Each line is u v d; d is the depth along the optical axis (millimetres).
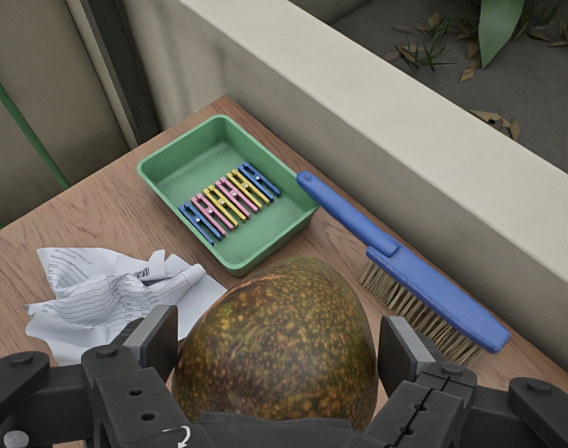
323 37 624
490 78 1739
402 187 531
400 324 145
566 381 471
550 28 1902
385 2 2018
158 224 581
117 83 975
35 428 105
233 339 140
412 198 529
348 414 137
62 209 596
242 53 630
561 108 1647
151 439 69
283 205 590
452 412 85
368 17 1960
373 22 1940
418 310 514
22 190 1414
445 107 548
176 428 76
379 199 583
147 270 477
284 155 641
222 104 698
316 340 139
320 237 568
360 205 593
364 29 1915
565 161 1514
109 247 564
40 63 1197
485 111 1644
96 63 1269
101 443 90
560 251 440
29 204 1467
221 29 639
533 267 446
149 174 590
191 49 748
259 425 88
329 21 1937
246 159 626
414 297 483
